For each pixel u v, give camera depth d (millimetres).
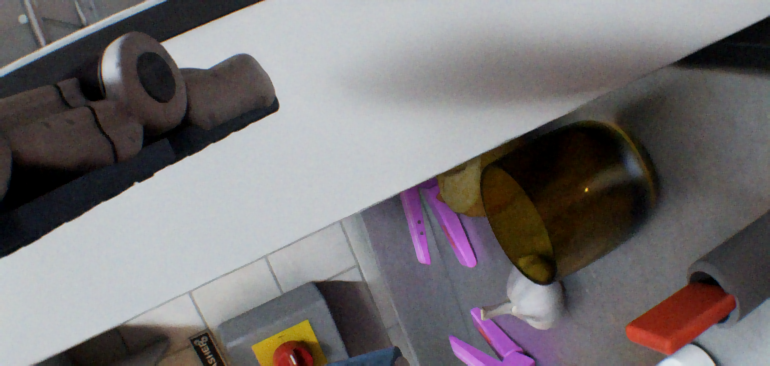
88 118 86
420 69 204
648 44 231
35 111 83
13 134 73
